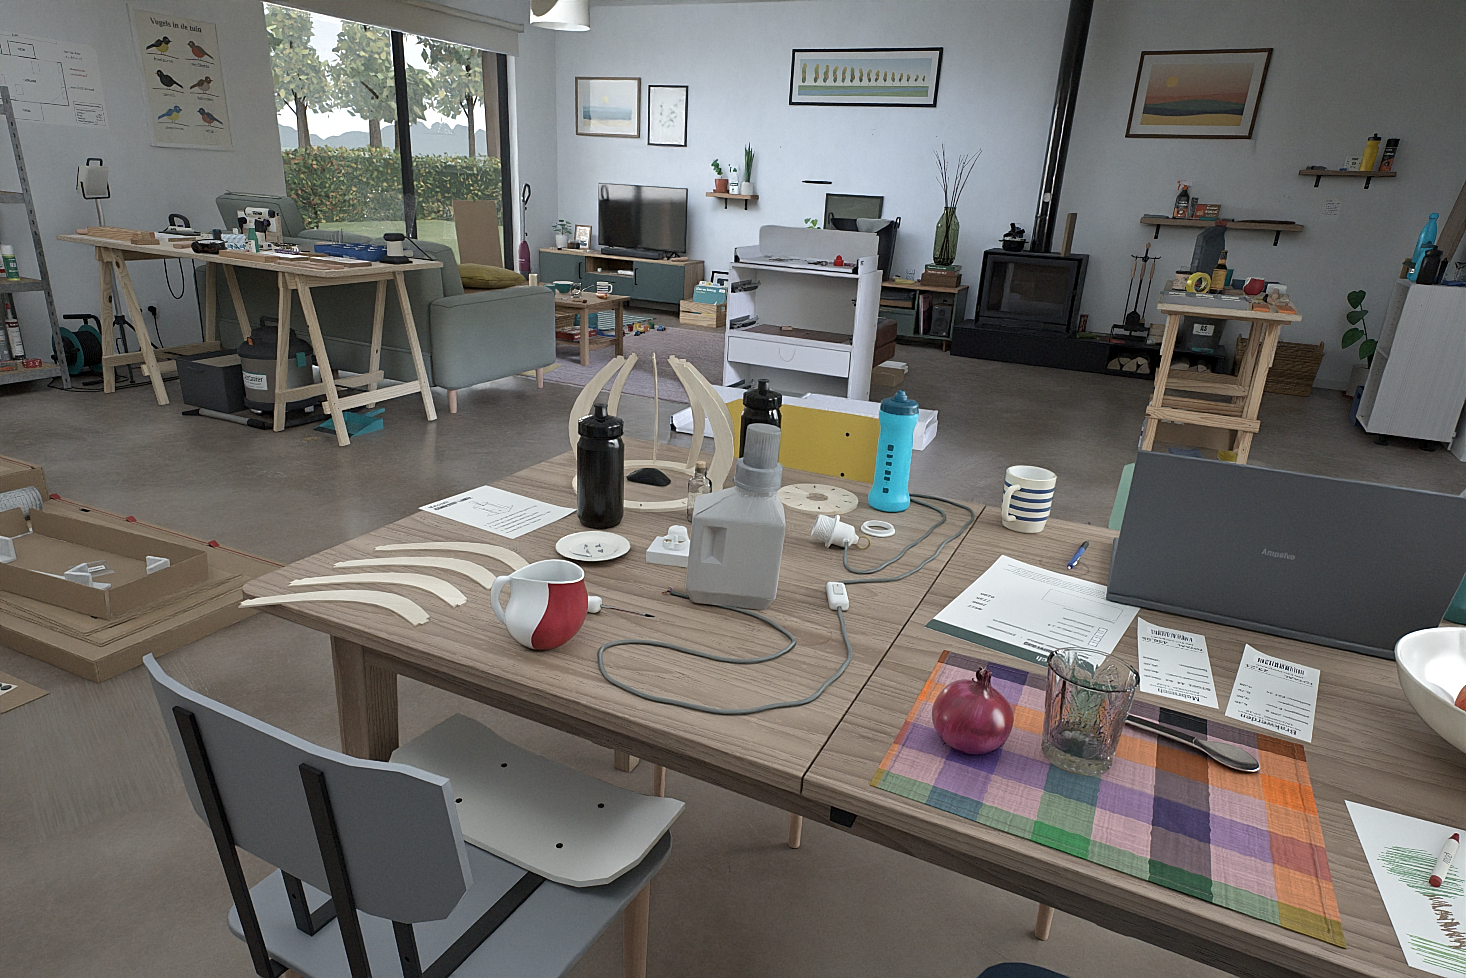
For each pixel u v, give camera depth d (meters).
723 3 7.772
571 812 1.236
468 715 2.253
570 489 1.620
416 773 0.766
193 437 4.259
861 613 1.215
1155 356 7.049
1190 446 4.972
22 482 3.197
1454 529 1.051
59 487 3.580
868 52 7.357
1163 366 4.653
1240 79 6.361
